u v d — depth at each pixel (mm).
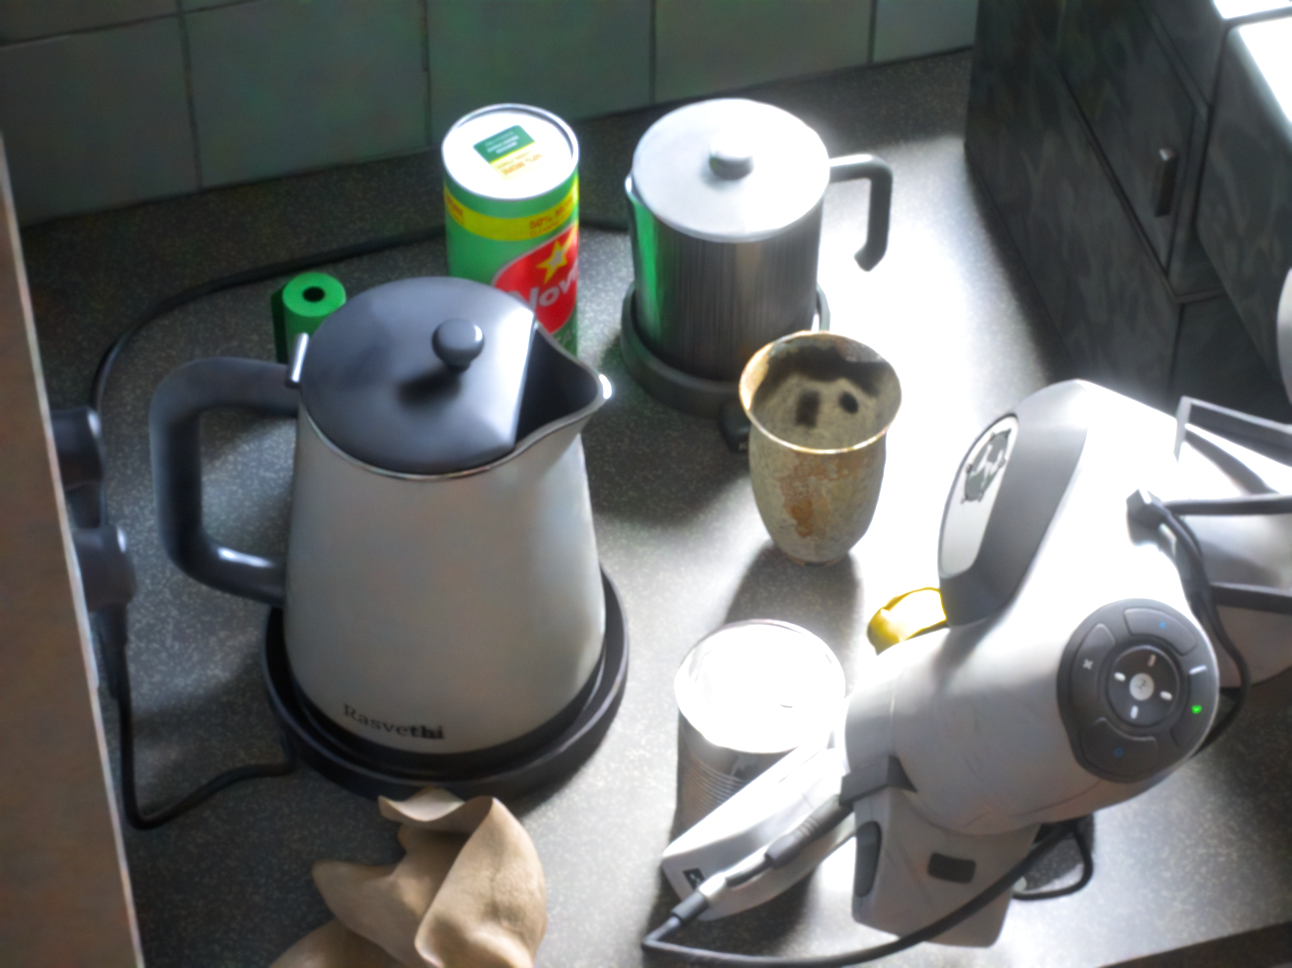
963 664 1470
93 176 2009
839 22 2081
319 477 1661
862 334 1977
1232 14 1635
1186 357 1805
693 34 2056
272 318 1918
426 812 1708
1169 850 1760
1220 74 1650
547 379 1716
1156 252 1780
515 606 1698
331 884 1704
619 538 1881
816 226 1867
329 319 1679
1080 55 1831
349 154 2051
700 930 1726
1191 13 1668
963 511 1499
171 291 1990
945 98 2098
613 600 1828
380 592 1681
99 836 1092
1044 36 1880
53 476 970
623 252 2015
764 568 1870
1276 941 1746
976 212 2039
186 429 1696
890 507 1898
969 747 1461
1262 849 1761
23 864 1092
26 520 980
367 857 1750
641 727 1803
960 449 1925
